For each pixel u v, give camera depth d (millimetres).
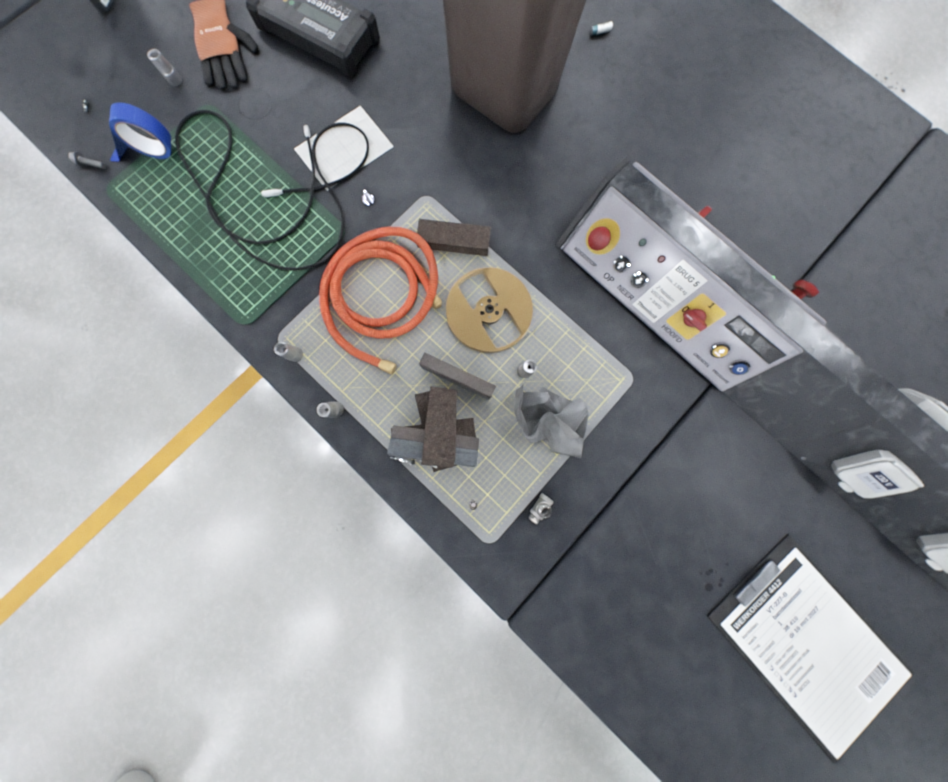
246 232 600
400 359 576
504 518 546
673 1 683
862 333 601
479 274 598
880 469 488
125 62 641
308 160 622
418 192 619
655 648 528
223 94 637
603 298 600
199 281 587
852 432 506
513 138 637
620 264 548
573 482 558
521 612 533
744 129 648
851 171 641
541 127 641
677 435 571
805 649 529
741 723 517
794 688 522
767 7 685
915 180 641
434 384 572
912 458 481
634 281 550
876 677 526
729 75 663
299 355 563
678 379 584
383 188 618
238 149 620
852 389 479
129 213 600
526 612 531
